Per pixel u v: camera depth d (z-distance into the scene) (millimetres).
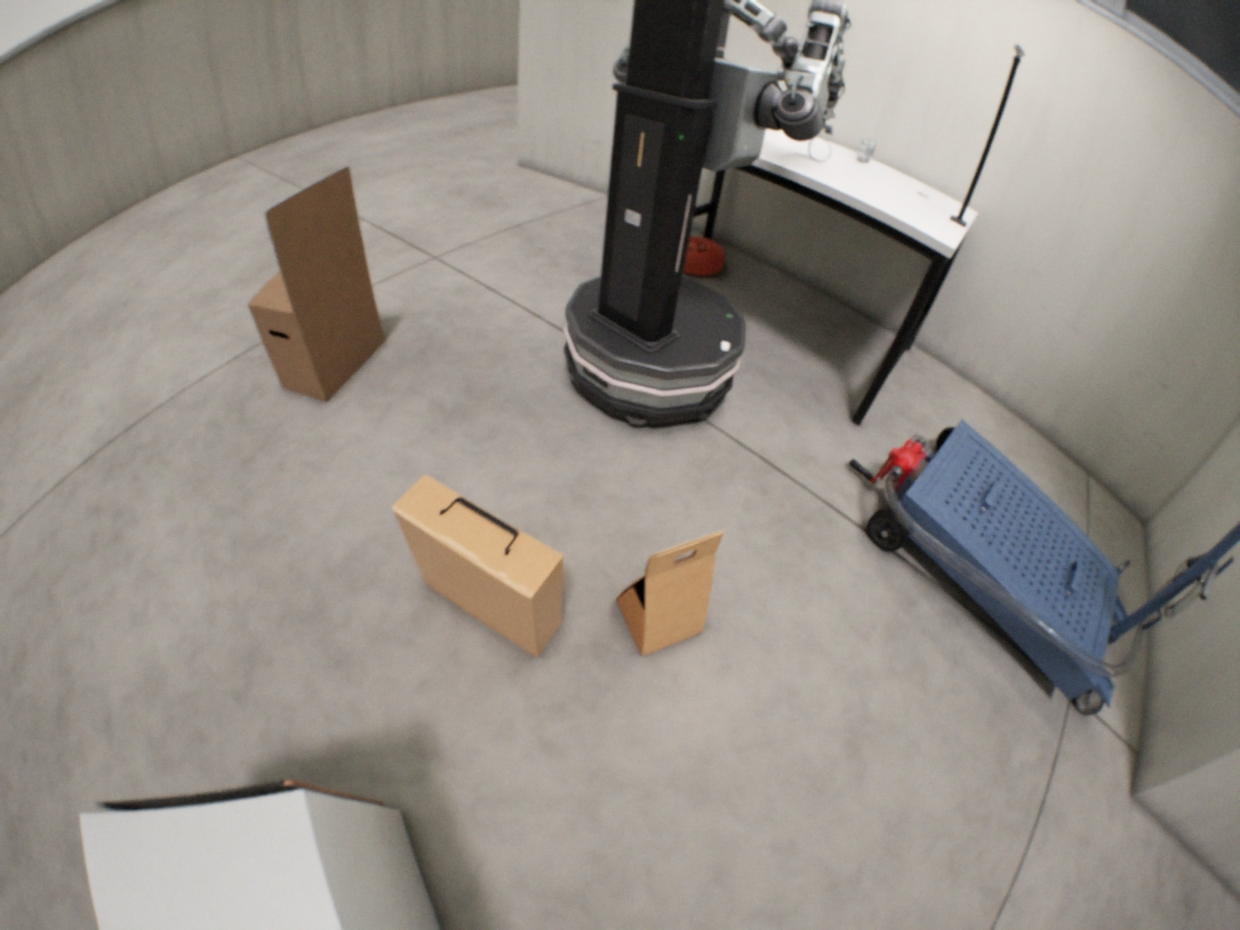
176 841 378
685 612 1031
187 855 371
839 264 2089
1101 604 987
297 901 377
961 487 1235
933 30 1147
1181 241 852
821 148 1588
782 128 933
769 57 1677
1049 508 1211
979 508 1184
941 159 1473
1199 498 1062
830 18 806
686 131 911
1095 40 696
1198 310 905
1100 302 1265
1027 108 1086
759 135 999
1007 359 1716
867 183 1331
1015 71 816
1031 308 1522
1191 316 943
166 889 329
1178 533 1144
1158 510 1356
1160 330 1089
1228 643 627
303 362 1391
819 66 832
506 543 883
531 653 1059
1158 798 640
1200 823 484
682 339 1404
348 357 1547
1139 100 703
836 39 845
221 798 465
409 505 917
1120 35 598
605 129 2498
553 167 2927
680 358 1346
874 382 1484
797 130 904
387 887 555
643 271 1209
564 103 2551
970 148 1357
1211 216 687
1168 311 1026
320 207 1174
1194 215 752
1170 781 601
